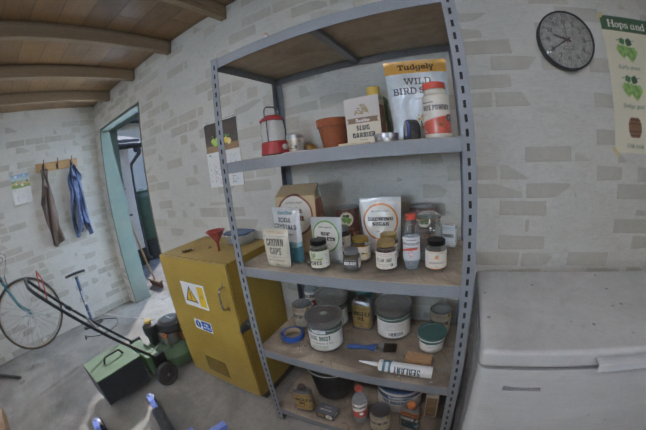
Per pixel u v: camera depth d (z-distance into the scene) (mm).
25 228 1796
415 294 828
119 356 1458
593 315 584
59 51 1132
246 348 1360
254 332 1205
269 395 1521
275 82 1340
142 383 1475
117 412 1254
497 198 1041
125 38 1298
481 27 881
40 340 1821
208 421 1298
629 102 664
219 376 1588
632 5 510
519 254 1045
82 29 1020
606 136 757
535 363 541
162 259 1514
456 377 826
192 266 1376
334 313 1195
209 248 1550
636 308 526
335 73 1208
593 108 758
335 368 1057
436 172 1132
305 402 1269
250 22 1320
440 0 580
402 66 841
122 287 2850
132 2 1022
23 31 703
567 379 507
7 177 1593
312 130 1332
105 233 2676
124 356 1465
